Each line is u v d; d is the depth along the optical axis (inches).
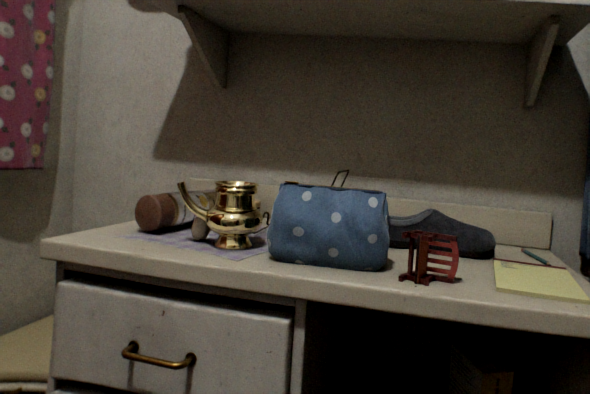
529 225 38.68
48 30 39.39
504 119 39.45
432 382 38.43
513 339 39.65
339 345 36.04
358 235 25.98
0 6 35.54
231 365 25.19
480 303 22.51
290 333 24.91
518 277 27.04
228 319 25.16
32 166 38.76
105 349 26.68
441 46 40.30
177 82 45.00
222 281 24.97
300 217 26.42
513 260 33.06
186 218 33.77
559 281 26.79
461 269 28.92
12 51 36.36
